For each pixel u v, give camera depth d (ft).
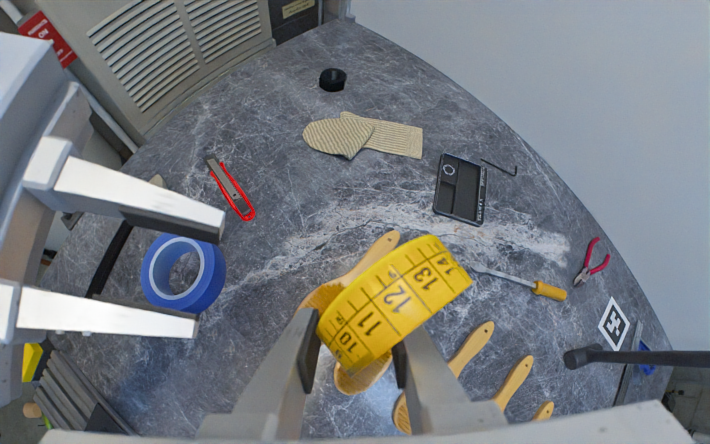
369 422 1.335
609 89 0.847
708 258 1.117
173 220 0.200
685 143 0.770
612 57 0.690
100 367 1.023
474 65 1.203
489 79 1.243
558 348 1.567
